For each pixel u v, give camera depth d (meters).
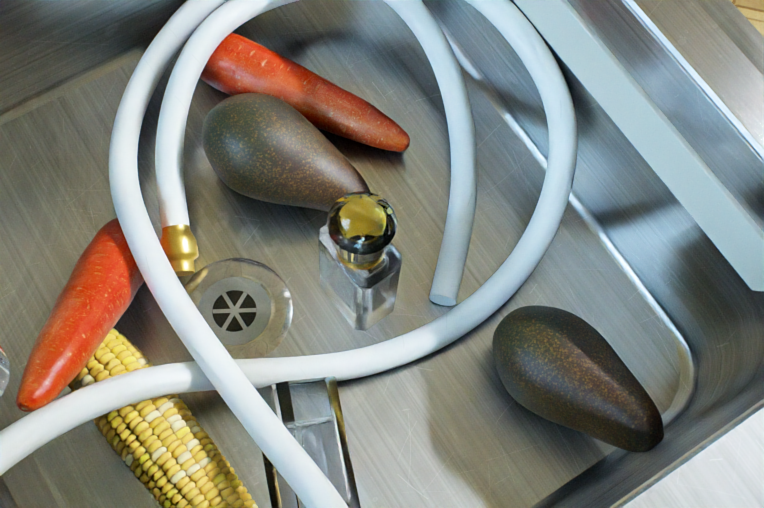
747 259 0.517
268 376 0.560
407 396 0.588
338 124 0.631
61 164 0.637
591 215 0.636
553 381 0.530
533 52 0.579
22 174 0.633
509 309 0.612
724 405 0.500
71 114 0.652
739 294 0.540
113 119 0.652
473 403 0.588
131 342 0.569
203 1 0.649
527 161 0.654
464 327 0.588
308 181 0.591
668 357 0.605
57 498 0.555
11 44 0.602
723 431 0.420
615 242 0.628
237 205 0.631
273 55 0.637
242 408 0.517
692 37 0.496
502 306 0.613
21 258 0.611
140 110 0.622
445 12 0.677
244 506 0.525
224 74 0.633
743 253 0.517
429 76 0.676
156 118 0.653
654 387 0.597
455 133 0.636
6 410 0.573
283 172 0.585
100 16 0.627
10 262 0.609
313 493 0.479
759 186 0.484
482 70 0.671
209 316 0.601
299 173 0.588
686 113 0.506
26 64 0.623
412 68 0.678
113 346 0.550
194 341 0.535
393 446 0.576
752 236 0.502
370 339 0.601
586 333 0.543
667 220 0.567
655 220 0.577
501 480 0.571
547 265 0.625
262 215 0.629
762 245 0.498
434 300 0.607
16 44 0.605
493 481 0.571
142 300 0.604
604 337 0.608
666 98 0.514
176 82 0.607
